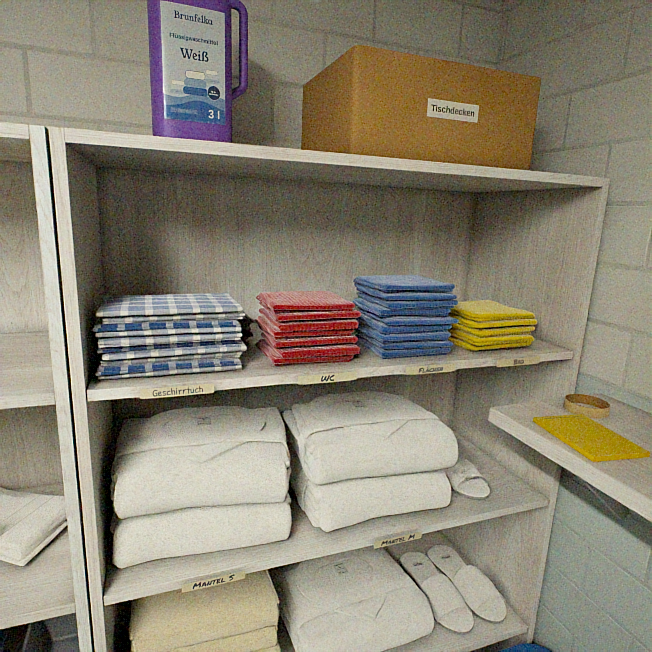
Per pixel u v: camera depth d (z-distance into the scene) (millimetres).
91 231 861
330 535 958
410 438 1001
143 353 746
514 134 922
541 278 1112
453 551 1445
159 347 765
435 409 1443
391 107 823
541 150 1157
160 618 937
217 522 875
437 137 866
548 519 1128
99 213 1006
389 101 819
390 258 1272
